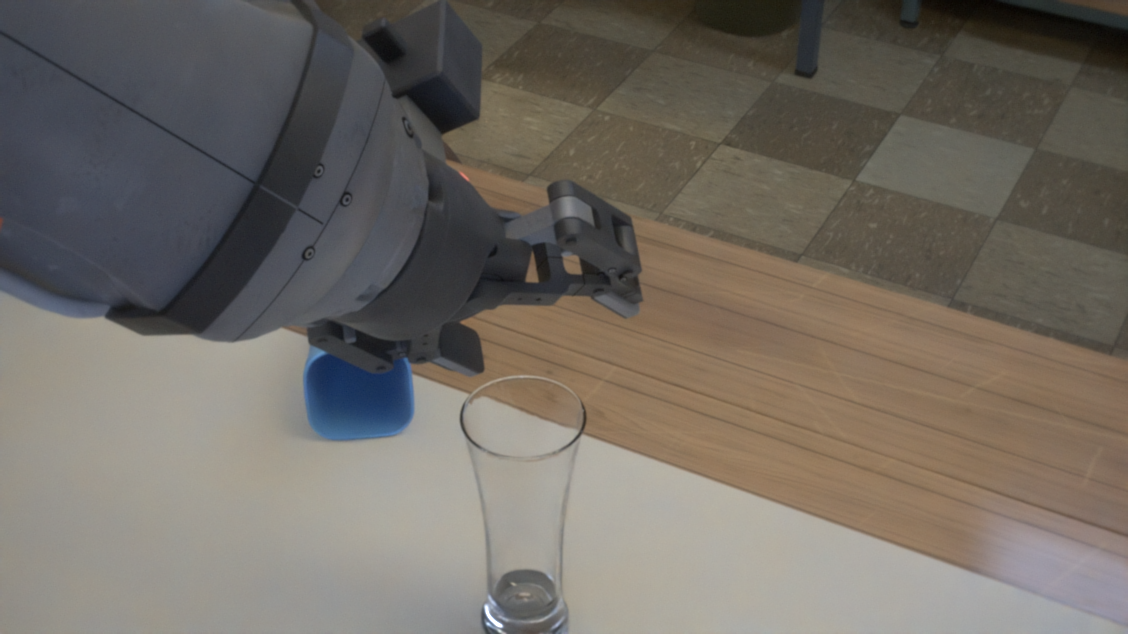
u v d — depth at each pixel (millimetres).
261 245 465
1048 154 2686
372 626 883
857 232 2506
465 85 701
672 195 2583
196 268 467
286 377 1048
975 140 2719
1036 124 2760
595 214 688
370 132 500
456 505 957
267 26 458
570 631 881
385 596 900
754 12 2966
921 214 2545
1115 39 2999
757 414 1026
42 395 1032
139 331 507
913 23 3030
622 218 707
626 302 749
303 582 908
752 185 2607
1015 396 1041
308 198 481
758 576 914
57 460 985
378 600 898
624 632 881
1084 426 1019
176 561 920
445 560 922
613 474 978
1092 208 2562
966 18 3060
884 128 2747
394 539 935
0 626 882
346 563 920
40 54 408
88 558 922
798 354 1073
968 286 2398
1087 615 893
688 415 1025
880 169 2647
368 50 720
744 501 961
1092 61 2933
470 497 962
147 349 1069
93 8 415
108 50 419
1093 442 1007
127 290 483
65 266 490
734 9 2970
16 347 1070
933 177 2629
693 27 3026
